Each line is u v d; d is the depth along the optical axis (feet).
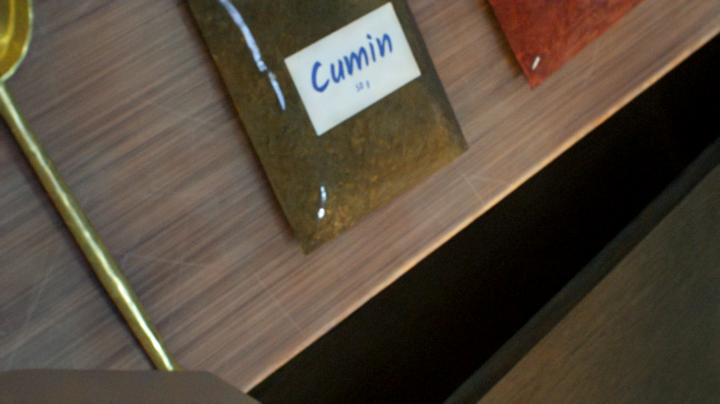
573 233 4.679
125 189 1.299
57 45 1.260
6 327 1.226
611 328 3.498
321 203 1.376
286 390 3.986
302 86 1.344
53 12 1.257
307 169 1.362
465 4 1.552
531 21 1.548
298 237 1.381
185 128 1.338
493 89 1.575
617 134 4.816
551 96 1.629
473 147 1.555
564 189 4.657
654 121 4.932
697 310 3.699
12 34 1.195
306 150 1.359
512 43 1.556
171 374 0.410
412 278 4.265
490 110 1.571
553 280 4.621
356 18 1.388
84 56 1.276
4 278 1.226
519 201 4.534
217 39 1.322
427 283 4.300
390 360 4.210
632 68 1.713
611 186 4.794
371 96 1.393
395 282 4.226
